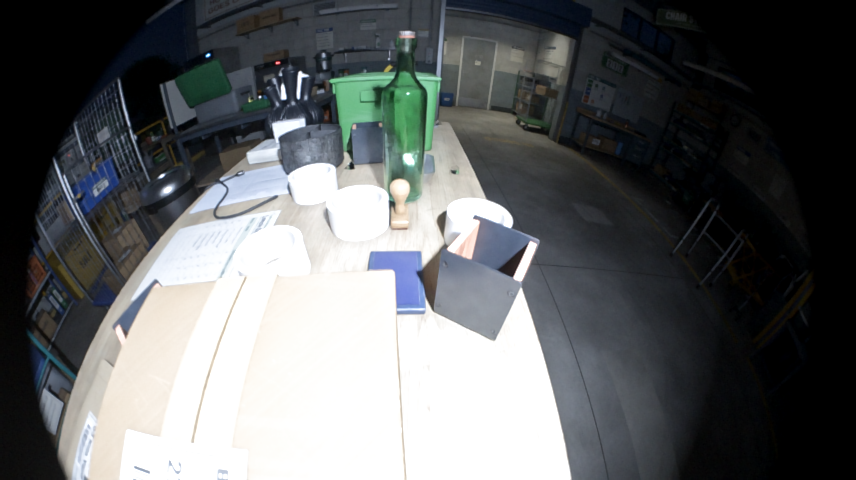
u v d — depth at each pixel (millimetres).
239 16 2134
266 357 116
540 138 4365
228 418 94
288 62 2669
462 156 680
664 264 1933
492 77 5390
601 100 3537
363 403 106
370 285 150
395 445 95
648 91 3081
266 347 120
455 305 284
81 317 1159
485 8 2489
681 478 769
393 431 99
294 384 109
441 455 213
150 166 2248
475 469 205
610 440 971
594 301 1547
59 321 965
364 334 128
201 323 125
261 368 112
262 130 3489
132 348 107
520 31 4258
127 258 1097
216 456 81
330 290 146
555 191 2617
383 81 525
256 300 138
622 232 2202
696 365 1213
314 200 469
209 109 1773
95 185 652
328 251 382
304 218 442
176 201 1127
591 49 2776
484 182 2567
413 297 314
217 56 2246
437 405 244
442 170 599
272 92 633
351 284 149
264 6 2137
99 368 198
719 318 1515
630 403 1086
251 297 139
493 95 5808
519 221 2098
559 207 2360
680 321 1469
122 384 90
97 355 220
